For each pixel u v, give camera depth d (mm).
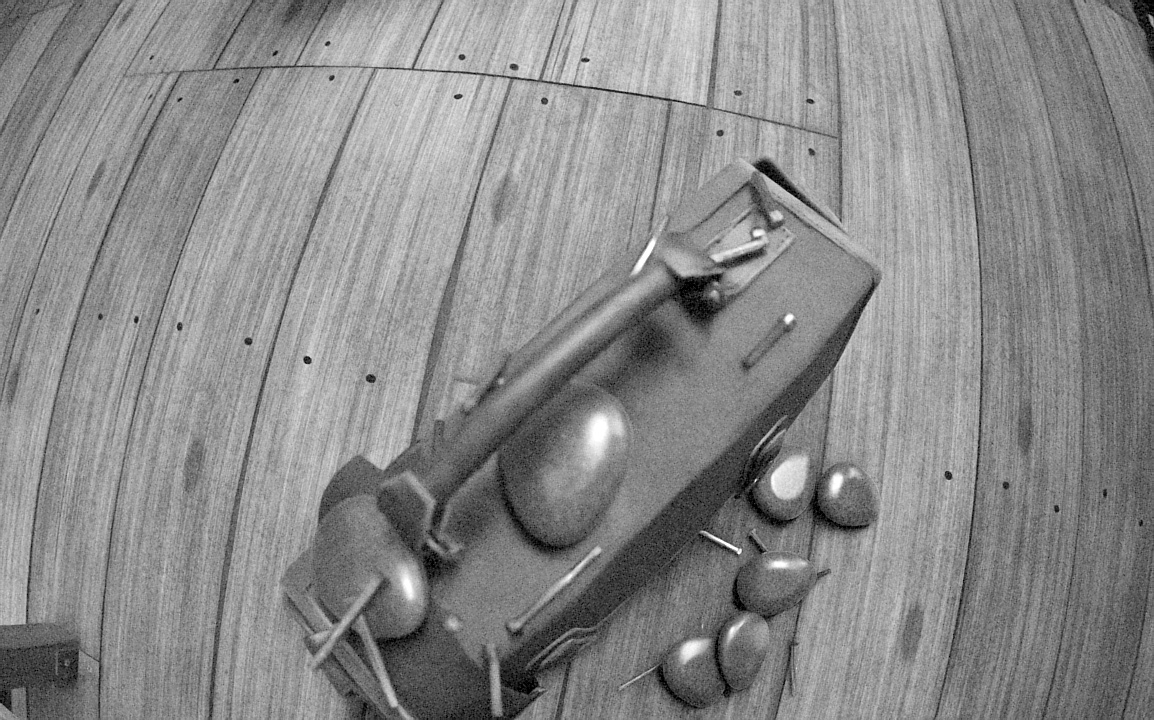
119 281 696
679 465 322
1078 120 761
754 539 611
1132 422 640
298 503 630
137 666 576
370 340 672
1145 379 654
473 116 740
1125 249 704
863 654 587
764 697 579
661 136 732
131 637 585
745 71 757
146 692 568
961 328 672
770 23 781
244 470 641
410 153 729
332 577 287
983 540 612
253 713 570
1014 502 621
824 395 655
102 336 677
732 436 325
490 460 329
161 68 787
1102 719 539
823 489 608
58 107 790
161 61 791
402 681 292
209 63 782
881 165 725
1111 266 697
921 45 781
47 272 703
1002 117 752
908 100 753
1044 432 640
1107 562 596
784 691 581
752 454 404
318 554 296
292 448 644
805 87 753
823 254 357
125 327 680
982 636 584
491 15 783
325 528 301
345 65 769
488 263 693
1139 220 719
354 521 295
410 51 770
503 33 774
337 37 782
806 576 579
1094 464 629
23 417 650
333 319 679
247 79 770
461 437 251
